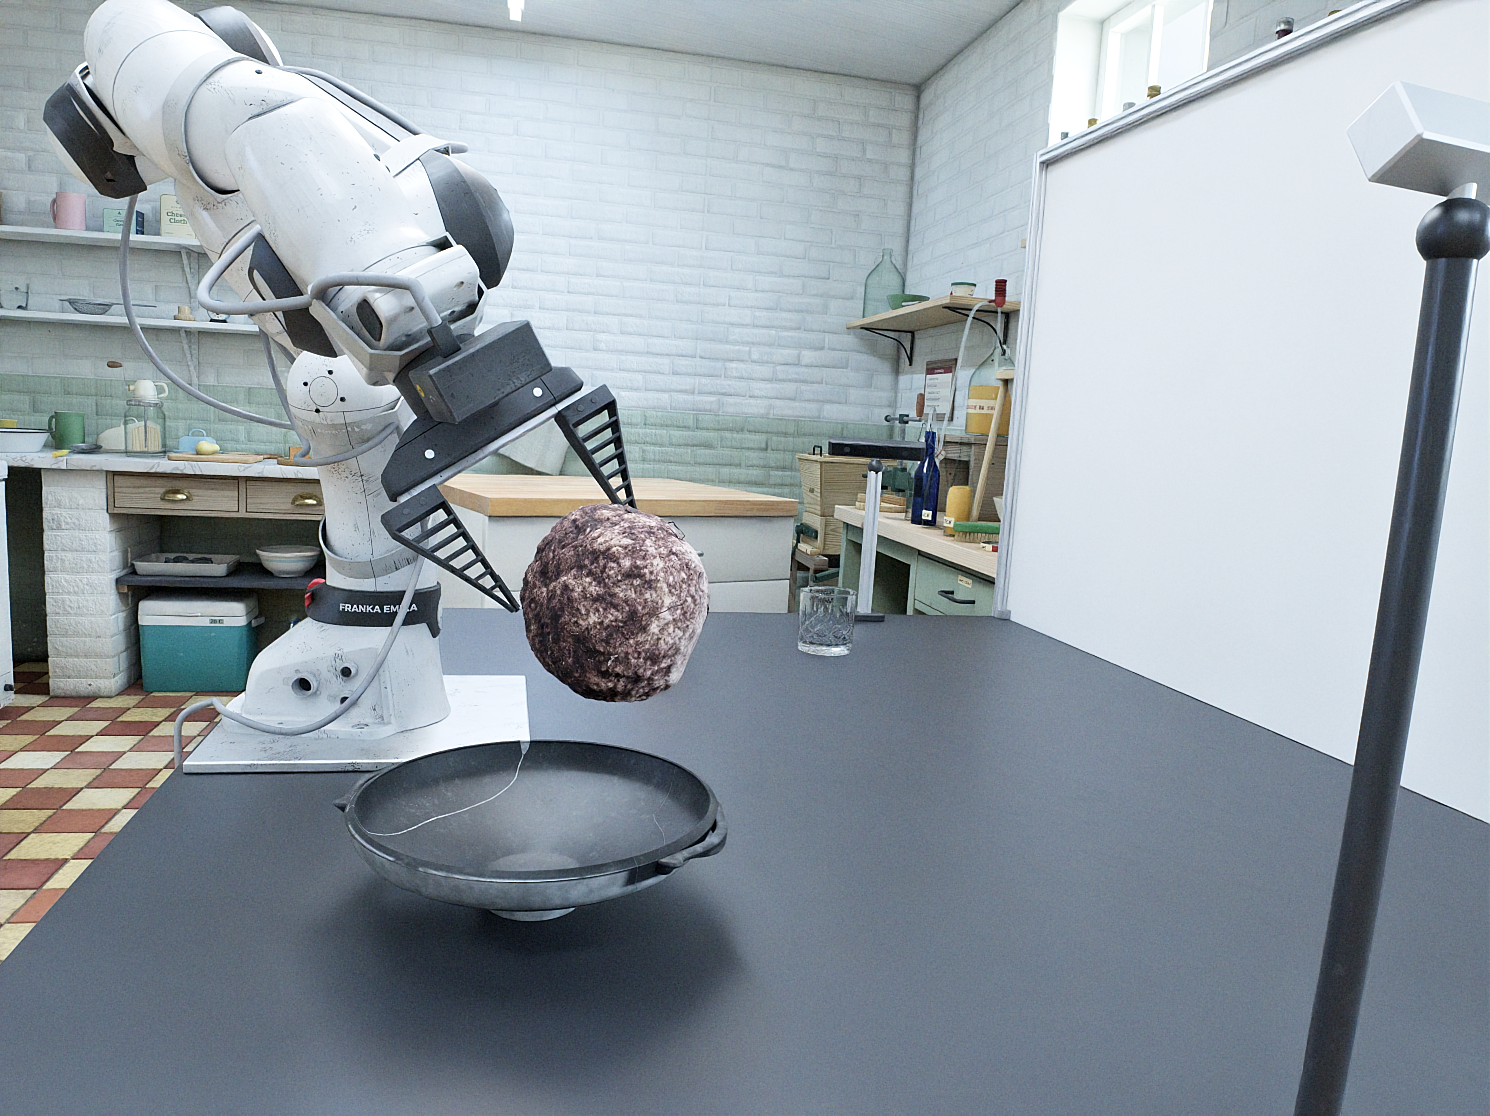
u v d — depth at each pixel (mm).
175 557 3724
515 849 732
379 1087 494
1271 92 1258
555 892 577
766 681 1335
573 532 602
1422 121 353
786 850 808
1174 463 1437
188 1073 492
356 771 919
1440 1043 581
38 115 3646
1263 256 1270
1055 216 1769
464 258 571
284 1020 542
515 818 757
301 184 590
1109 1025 587
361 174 604
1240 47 2290
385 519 604
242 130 597
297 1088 489
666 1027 561
